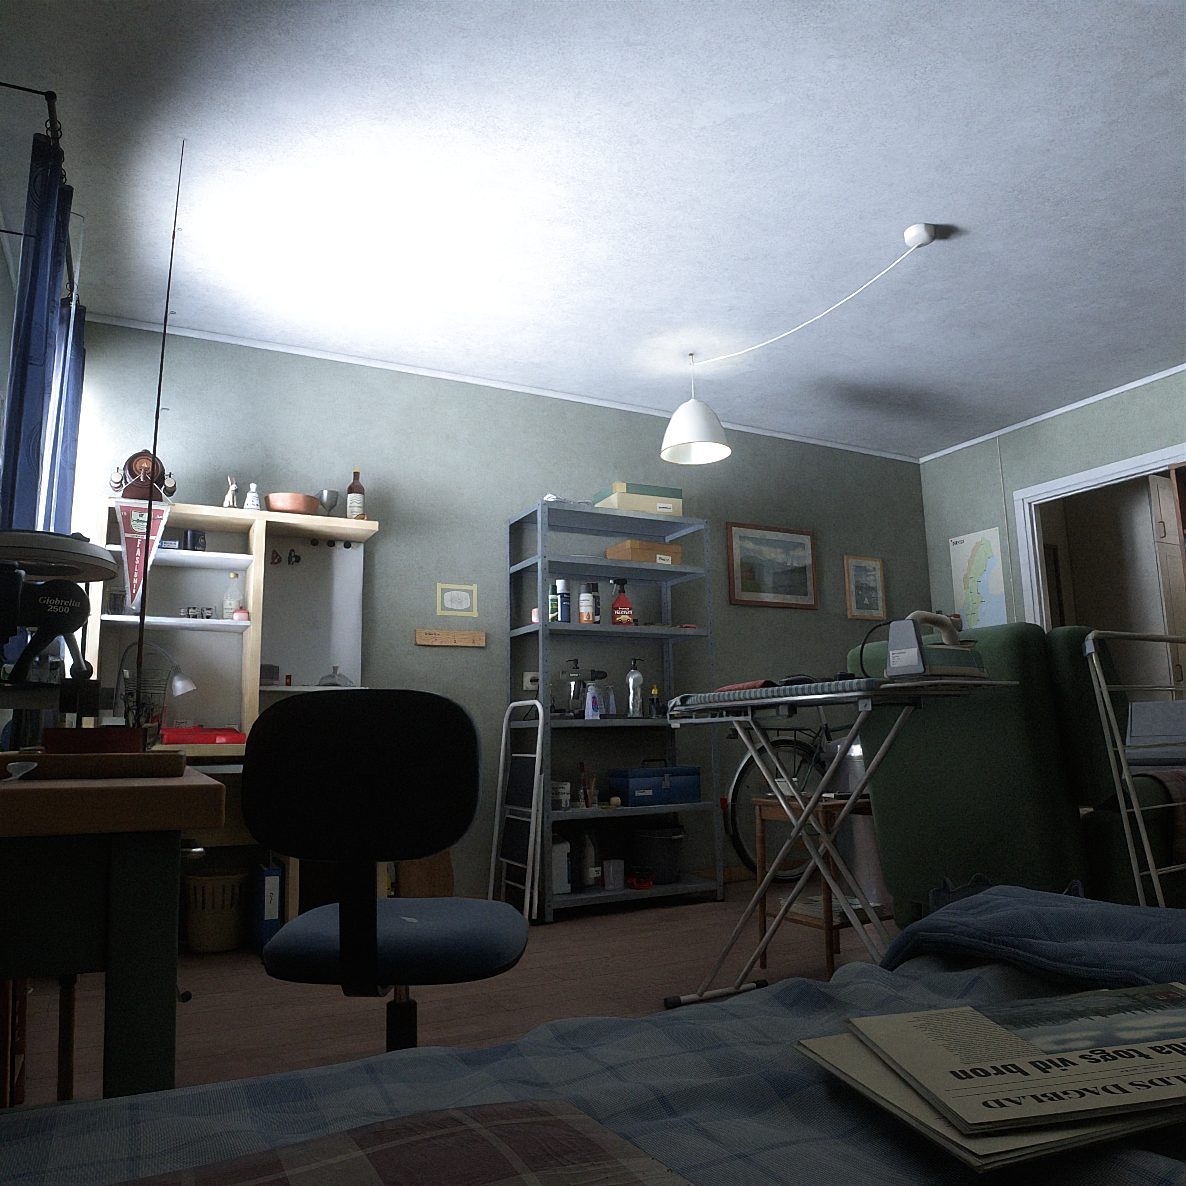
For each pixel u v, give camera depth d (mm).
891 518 5444
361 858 1307
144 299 3386
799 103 2388
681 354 4027
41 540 990
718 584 4744
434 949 1383
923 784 2308
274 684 3475
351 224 2934
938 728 2248
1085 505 5676
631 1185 394
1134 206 2858
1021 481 4960
